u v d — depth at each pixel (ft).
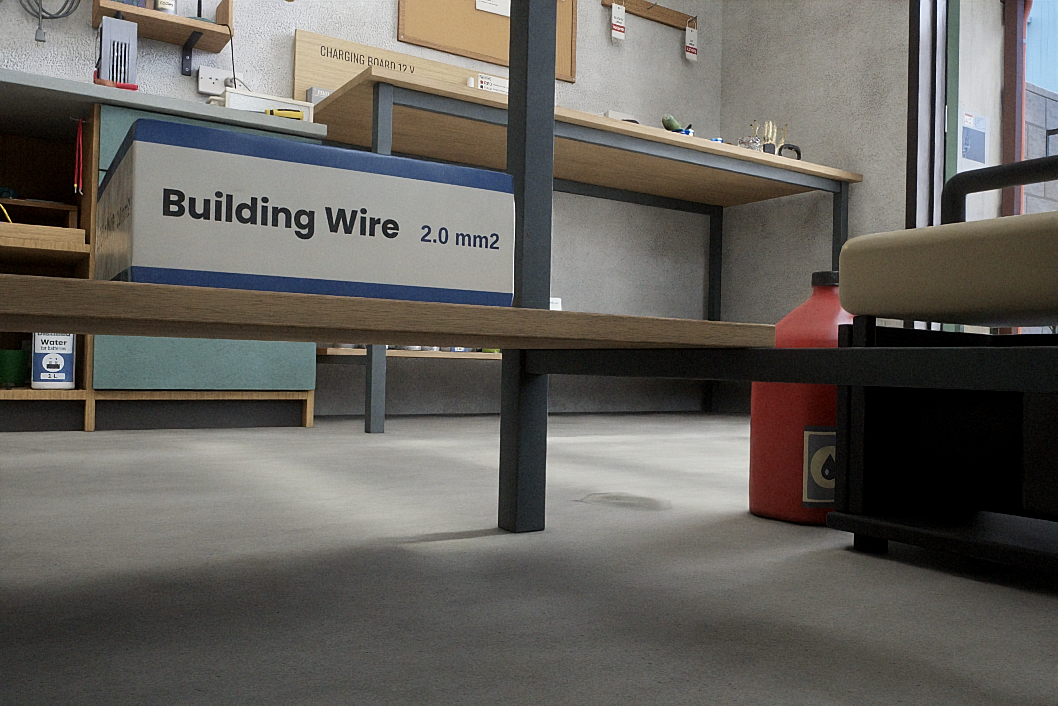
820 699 1.444
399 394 9.113
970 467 2.506
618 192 10.408
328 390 8.688
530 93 2.832
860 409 2.661
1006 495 2.459
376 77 6.531
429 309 1.575
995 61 15.385
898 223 9.365
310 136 6.988
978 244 2.319
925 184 9.275
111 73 6.638
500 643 1.699
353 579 2.170
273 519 2.958
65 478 3.809
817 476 3.064
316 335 1.842
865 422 2.652
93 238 6.183
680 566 2.399
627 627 1.823
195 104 6.406
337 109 7.387
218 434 6.200
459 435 6.620
